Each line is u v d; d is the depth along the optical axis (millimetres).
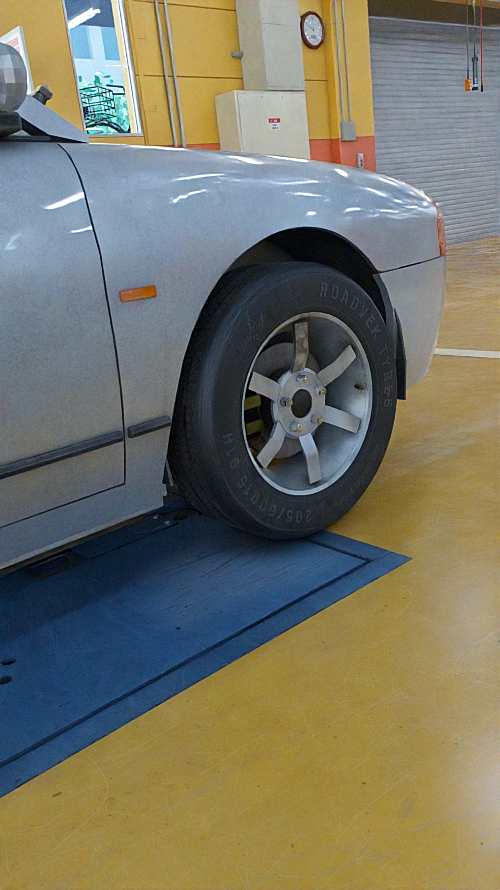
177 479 1637
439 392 2935
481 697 1130
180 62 7188
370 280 1844
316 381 1722
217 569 1647
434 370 3324
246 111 7366
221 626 1412
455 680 1176
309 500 1708
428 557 1588
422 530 1722
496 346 3676
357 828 921
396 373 1842
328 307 1659
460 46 11484
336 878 857
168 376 1410
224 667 1282
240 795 995
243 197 1479
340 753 1048
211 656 1318
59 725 1182
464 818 918
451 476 2034
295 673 1241
